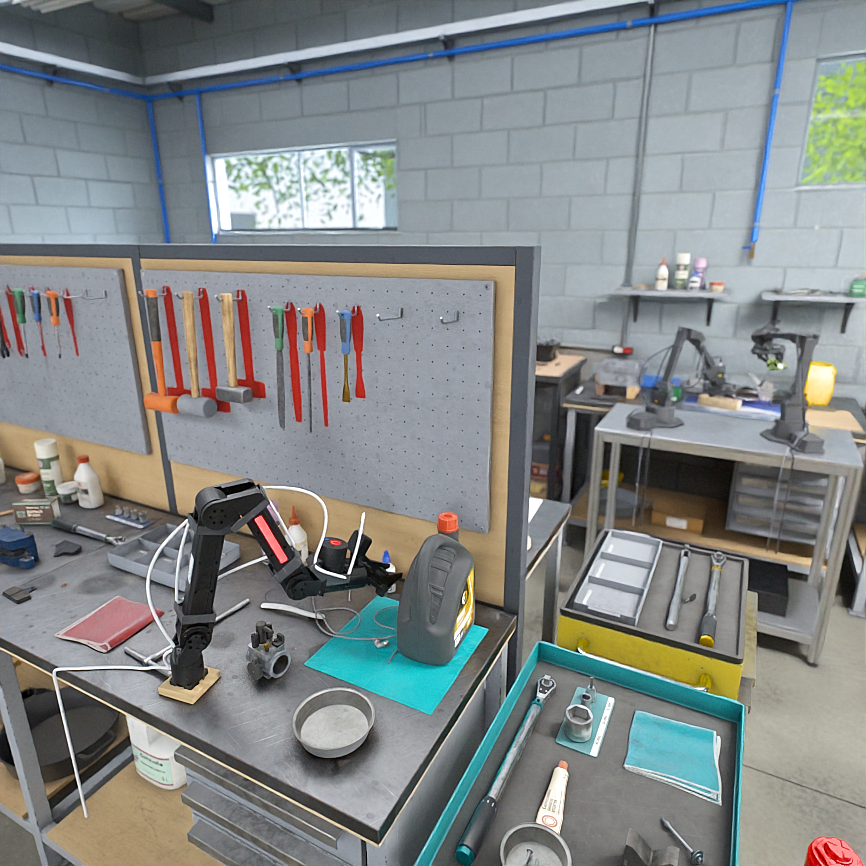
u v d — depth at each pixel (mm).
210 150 4883
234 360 1571
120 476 2090
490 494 1412
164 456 1946
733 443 2545
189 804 1217
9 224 4239
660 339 3674
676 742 1205
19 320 1968
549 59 3542
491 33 3650
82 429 2082
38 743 1990
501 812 1068
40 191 4388
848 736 2236
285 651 1259
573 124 3579
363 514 1349
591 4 3255
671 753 1180
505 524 1419
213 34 4570
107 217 4854
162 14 4688
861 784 2045
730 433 2669
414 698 1198
